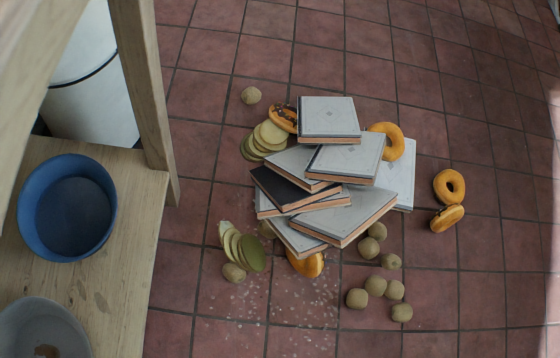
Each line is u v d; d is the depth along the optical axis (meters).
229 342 0.836
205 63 1.118
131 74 0.498
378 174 0.988
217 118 1.054
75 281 0.644
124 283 0.662
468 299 0.961
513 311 0.964
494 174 1.134
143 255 0.688
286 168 0.919
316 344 0.863
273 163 0.951
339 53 1.215
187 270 0.886
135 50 0.456
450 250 1.010
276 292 0.899
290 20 1.237
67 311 0.572
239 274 0.856
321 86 1.151
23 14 0.160
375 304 0.923
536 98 1.312
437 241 1.014
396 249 0.989
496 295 0.977
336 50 1.218
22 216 0.625
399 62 1.245
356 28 1.272
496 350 0.913
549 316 0.974
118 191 0.727
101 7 0.674
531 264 1.033
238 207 0.966
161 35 1.138
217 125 1.045
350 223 0.807
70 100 0.682
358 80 1.181
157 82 0.541
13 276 0.620
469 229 1.044
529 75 1.357
